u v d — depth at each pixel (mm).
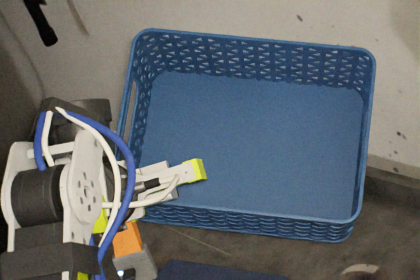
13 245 963
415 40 1477
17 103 2533
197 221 1274
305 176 1306
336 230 1216
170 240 1731
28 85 2426
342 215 1288
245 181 1310
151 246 1735
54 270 938
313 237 1277
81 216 957
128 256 1126
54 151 1010
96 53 2115
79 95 2285
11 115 2604
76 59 2188
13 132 2665
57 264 938
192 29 1832
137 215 1125
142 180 1089
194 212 1222
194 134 1333
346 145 1313
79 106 1025
